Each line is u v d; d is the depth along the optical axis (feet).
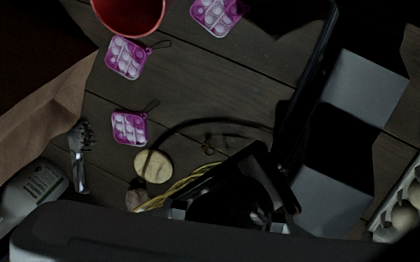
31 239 0.551
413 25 1.443
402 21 1.460
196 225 0.671
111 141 2.585
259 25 1.810
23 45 2.157
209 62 2.024
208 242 0.617
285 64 1.833
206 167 2.331
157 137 2.399
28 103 1.897
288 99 1.905
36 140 2.193
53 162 2.949
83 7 2.221
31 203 2.652
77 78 2.361
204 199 0.784
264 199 0.830
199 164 2.345
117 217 0.689
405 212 1.659
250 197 0.823
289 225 0.737
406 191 1.703
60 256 0.509
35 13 2.396
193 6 1.901
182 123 2.272
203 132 2.233
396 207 1.720
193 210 0.785
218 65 2.008
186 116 2.238
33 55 2.098
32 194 2.688
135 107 2.374
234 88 2.023
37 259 0.514
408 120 1.626
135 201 2.548
